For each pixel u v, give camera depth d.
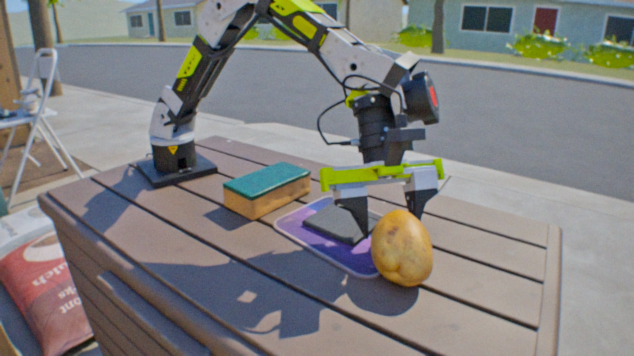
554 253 0.508
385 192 0.687
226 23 0.547
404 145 0.425
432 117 0.461
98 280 0.482
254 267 0.476
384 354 0.342
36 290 0.996
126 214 0.591
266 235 0.543
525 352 0.335
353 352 0.345
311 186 0.708
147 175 0.709
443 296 0.429
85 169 2.198
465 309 0.397
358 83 0.475
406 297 0.419
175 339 0.392
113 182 0.711
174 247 0.507
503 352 0.337
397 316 0.390
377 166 0.471
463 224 0.583
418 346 0.354
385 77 0.453
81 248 0.616
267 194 0.590
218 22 0.553
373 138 0.479
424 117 0.462
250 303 0.407
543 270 0.459
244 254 0.496
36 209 1.527
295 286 0.439
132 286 0.465
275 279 0.458
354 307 0.404
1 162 1.852
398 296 0.420
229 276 0.451
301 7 0.479
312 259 0.489
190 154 0.740
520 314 0.386
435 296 0.419
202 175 0.742
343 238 0.516
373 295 0.422
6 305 1.064
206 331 0.379
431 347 0.348
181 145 0.715
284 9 0.489
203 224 0.568
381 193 0.682
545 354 0.339
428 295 0.421
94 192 0.666
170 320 0.420
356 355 0.341
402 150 0.426
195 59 0.596
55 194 0.653
